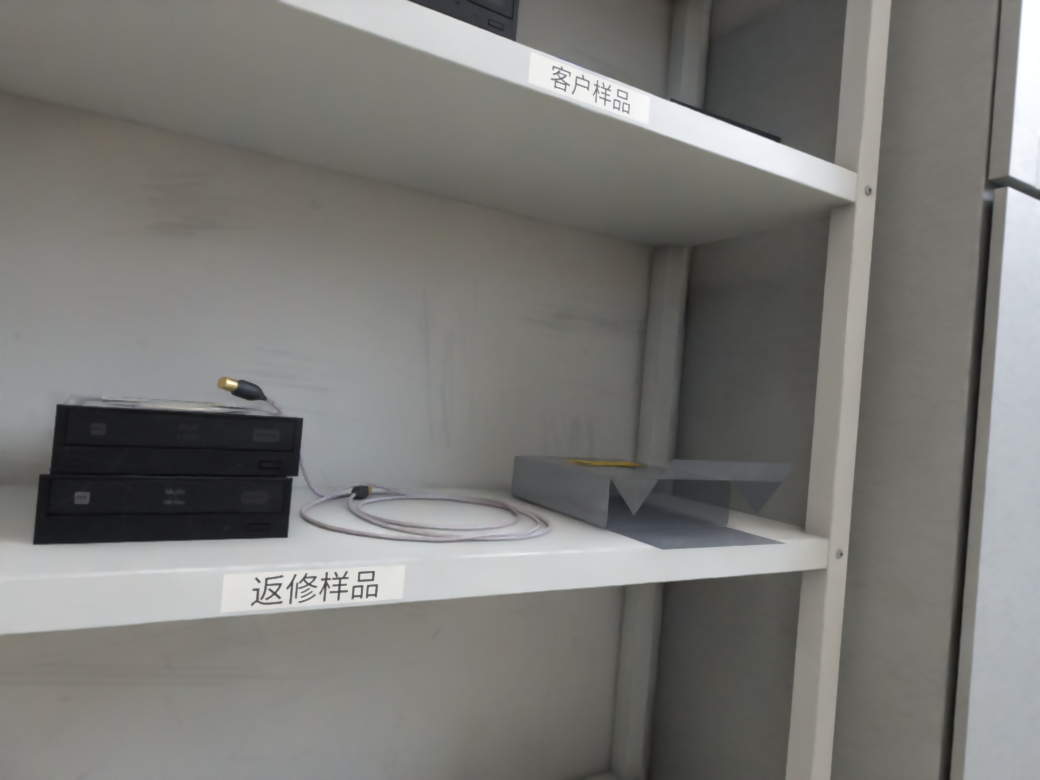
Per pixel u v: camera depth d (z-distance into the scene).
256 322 0.682
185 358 0.651
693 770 0.873
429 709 0.788
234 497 0.452
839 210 0.676
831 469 0.660
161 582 0.372
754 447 0.830
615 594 0.919
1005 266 0.612
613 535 0.580
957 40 0.657
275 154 0.666
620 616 0.924
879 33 0.669
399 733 0.771
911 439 0.664
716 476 0.880
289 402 0.700
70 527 0.407
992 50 0.630
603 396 0.899
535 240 0.840
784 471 0.790
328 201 0.714
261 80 0.501
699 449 0.910
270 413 0.522
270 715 0.700
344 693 0.738
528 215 0.810
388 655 0.761
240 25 0.424
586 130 0.541
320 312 0.713
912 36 0.697
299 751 0.716
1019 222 0.622
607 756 0.920
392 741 0.767
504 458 0.828
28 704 0.598
